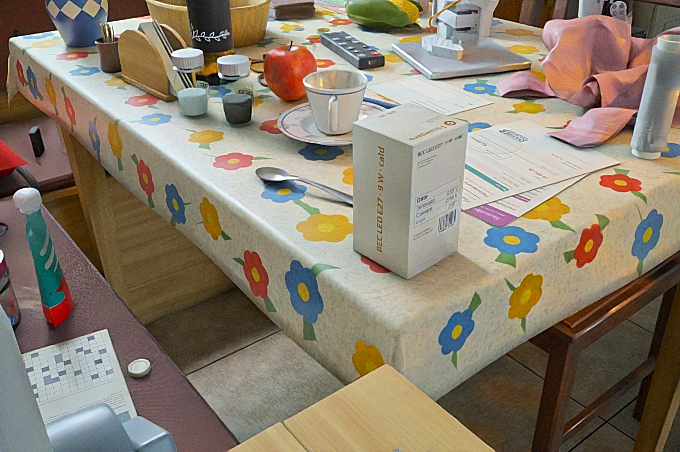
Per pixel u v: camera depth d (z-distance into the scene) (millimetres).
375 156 516
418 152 489
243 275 680
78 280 1057
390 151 502
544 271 591
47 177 1374
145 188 842
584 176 698
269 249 618
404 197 509
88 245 1501
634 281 1046
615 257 662
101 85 969
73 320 971
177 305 1723
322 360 591
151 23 916
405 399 431
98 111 908
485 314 557
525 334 614
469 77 981
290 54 861
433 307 514
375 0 1186
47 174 1386
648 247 697
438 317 516
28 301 1012
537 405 1438
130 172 868
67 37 1129
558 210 638
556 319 639
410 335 502
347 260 569
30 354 902
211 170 723
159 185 803
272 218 632
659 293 1131
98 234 1363
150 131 819
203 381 1513
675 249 742
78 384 851
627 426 1386
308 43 1148
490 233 604
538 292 599
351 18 1219
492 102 888
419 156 491
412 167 491
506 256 571
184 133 813
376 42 1148
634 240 674
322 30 1213
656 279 1061
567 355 978
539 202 650
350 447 399
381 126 514
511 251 578
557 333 967
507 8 2056
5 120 1660
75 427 194
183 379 863
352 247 587
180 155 758
